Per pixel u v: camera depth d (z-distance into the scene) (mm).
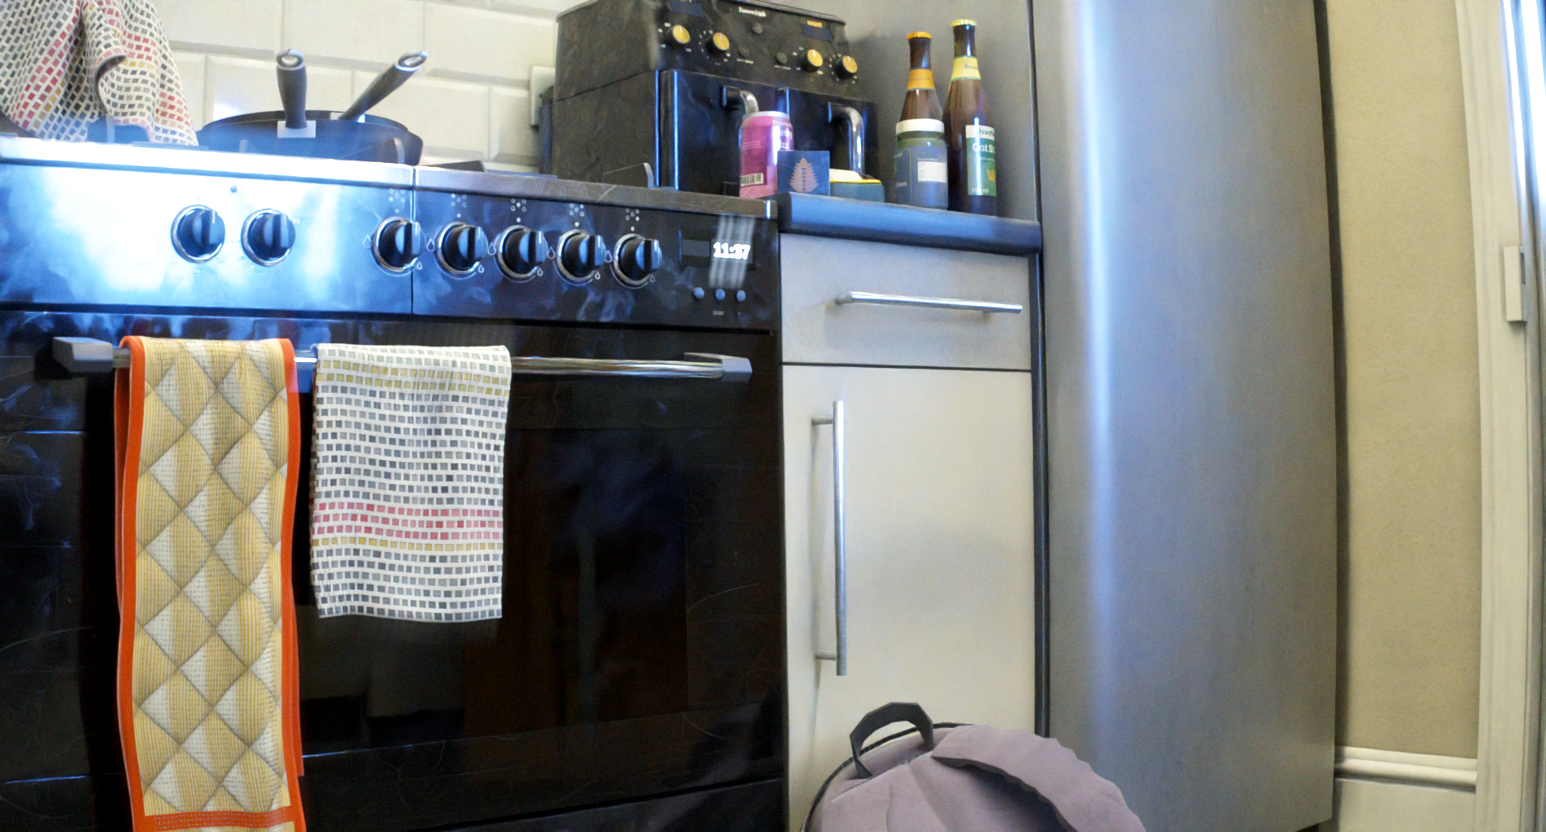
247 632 1343
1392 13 2358
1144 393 2092
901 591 1939
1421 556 2336
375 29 2169
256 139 1690
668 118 2045
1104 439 2045
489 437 1508
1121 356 2064
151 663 1296
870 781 1739
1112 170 2065
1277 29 2331
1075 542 2054
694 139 2062
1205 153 2197
